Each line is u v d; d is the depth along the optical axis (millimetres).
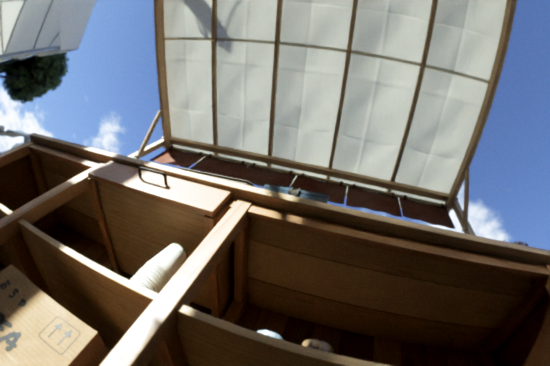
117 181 765
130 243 883
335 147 1977
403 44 1506
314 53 1704
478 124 1486
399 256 710
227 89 2037
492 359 694
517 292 638
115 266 965
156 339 391
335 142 1958
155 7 1714
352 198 1844
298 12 1621
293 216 735
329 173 2023
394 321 815
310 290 857
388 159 1916
